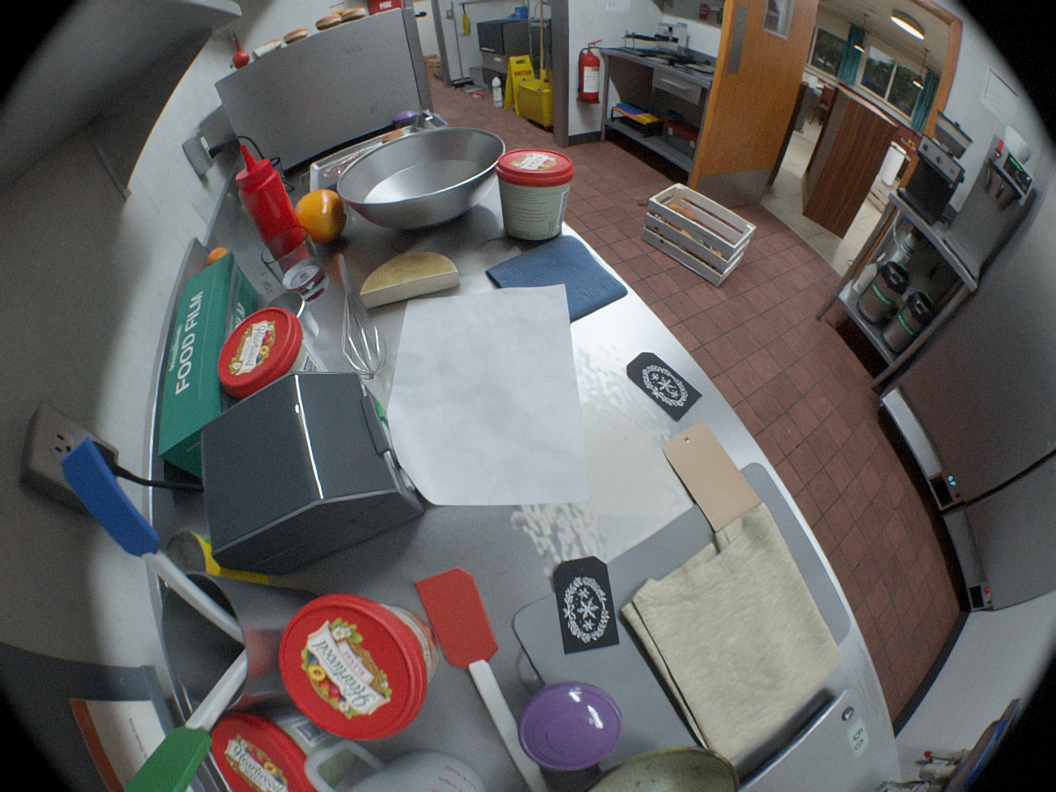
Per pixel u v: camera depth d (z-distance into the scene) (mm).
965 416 680
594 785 167
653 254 1795
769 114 1379
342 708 173
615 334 442
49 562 97
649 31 1711
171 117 423
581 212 1999
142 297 354
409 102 873
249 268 586
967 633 476
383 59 713
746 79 1139
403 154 588
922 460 962
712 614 272
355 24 577
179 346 359
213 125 682
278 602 231
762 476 339
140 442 294
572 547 329
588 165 2304
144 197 358
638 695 251
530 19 2271
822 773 138
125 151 245
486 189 510
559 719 196
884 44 1527
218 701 130
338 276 506
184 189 513
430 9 3675
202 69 556
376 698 179
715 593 282
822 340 1486
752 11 763
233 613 247
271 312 352
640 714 241
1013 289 317
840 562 991
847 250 1862
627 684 258
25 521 83
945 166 467
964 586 701
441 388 419
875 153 1241
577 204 2043
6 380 85
